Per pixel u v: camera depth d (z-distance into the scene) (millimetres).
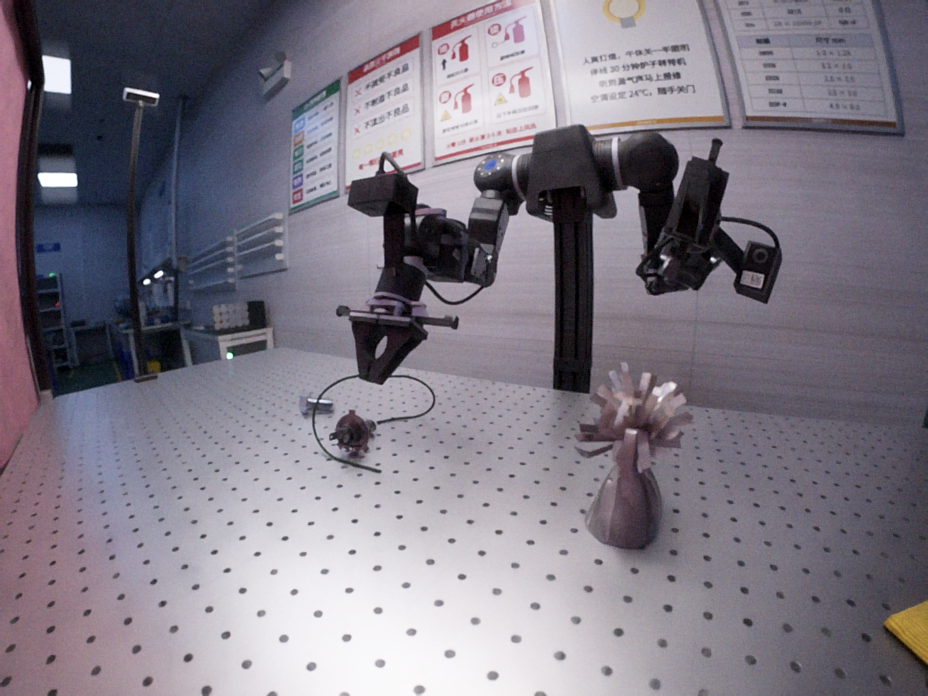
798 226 546
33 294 408
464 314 1128
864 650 64
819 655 74
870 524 132
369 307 404
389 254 393
